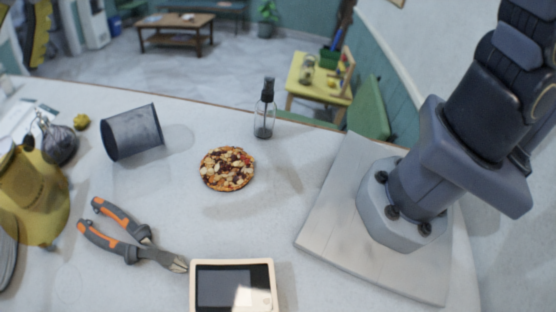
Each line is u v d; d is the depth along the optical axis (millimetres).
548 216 160
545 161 187
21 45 1842
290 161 381
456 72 464
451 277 263
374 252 274
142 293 194
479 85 146
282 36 3329
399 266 262
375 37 1129
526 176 176
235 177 327
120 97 420
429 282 245
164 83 1972
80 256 192
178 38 2392
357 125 856
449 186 202
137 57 2291
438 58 552
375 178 307
